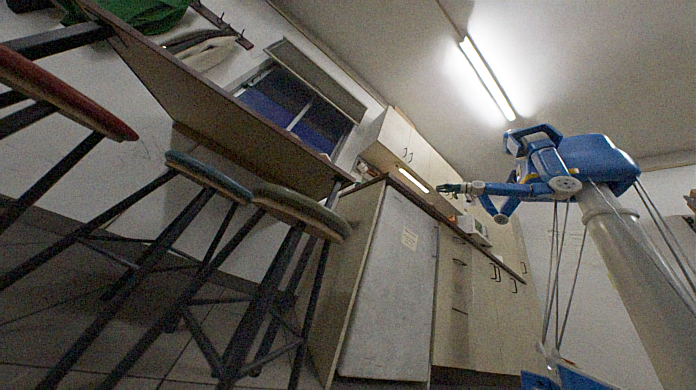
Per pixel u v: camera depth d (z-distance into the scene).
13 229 0.469
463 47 1.380
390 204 0.772
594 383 0.406
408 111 2.170
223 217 0.856
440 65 1.592
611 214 0.575
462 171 2.715
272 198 0.286
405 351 0.584
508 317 1.116
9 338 0.239
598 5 0.970
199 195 0.525
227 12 1.234
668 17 0.906
